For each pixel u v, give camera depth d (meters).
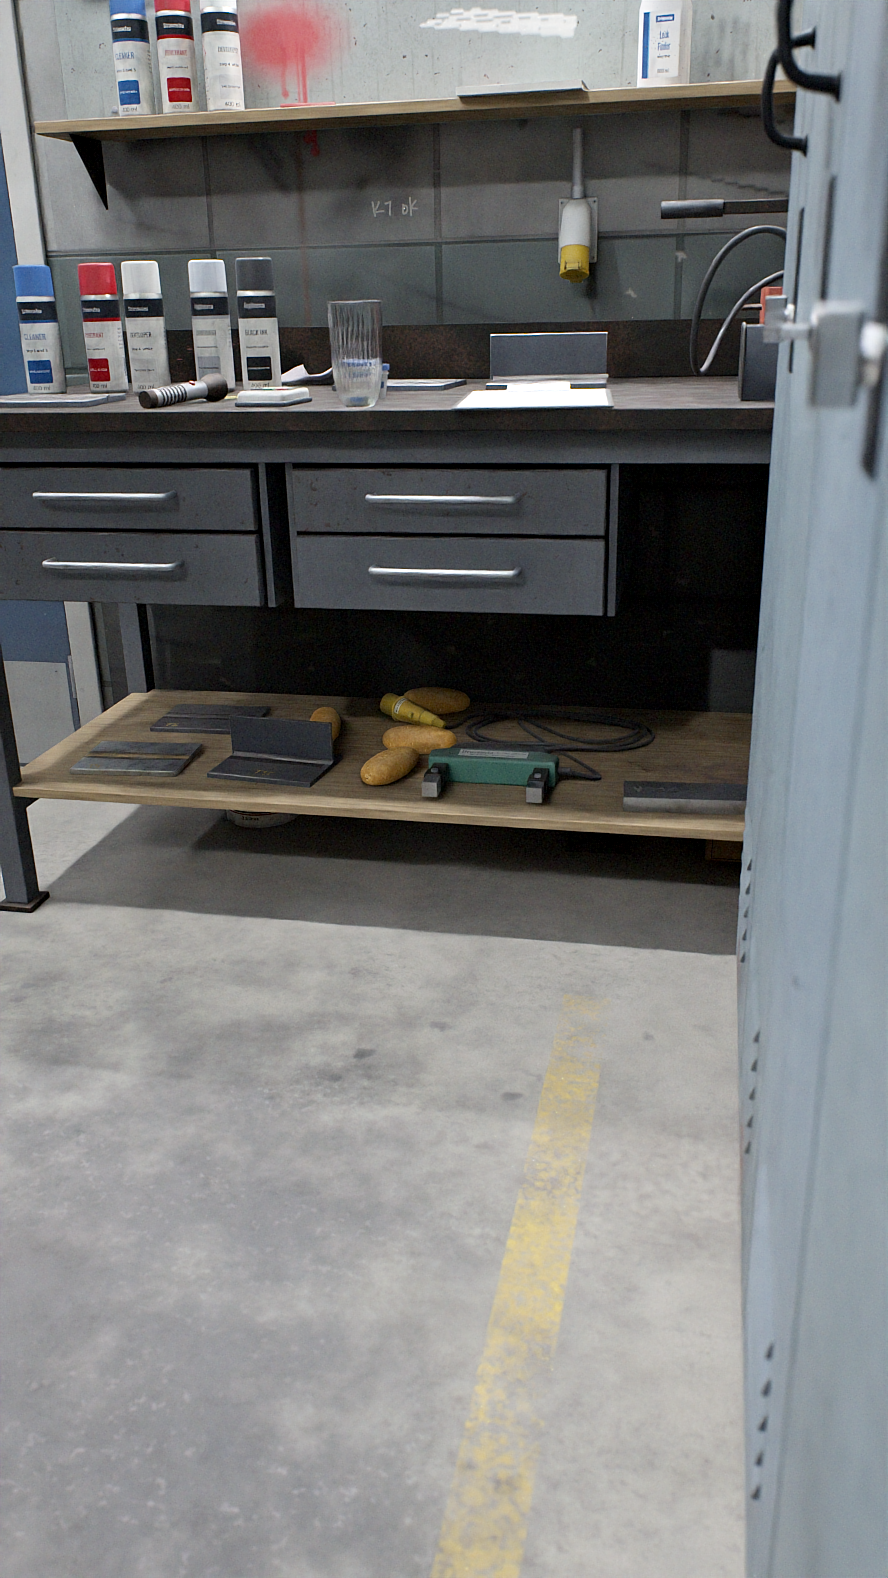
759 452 1.745
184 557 1.977
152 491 1.949
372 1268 1.424
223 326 2.153
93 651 2.806
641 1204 1.513
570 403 1.757
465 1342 1.320
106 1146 1.641
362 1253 1.446
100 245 2.491
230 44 2.188
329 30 2.225
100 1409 1.251
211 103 2.222
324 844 2.533
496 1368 1.287
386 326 2.390
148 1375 1.289
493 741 2.364
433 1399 1.253
